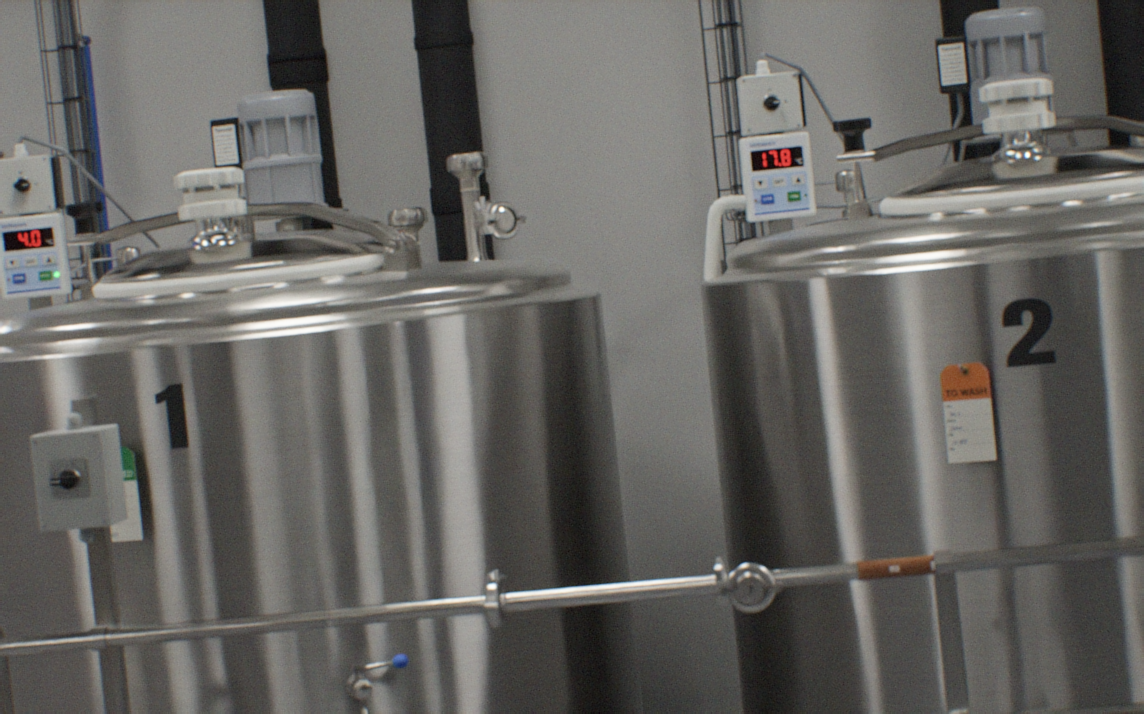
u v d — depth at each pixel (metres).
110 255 5.689
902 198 4.619
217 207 4.590
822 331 4.362
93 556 4.027
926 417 4.270
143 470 4.391
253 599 4.375
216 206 4.589
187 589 4.387
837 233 4.423
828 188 5.545
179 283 4.496
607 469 4.772
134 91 5.701
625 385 5.615
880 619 4.344
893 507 4.312
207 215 4.588
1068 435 4.209
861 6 5.518
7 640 4.010
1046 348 4.207
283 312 4.406
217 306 4.415
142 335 4.426
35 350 4.518
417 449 4.423
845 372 4.340
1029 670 4.243
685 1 5.558
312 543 4.377
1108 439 4.206
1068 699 4.232
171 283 4.502
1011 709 4.255
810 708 4.472
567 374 4.646
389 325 4.404
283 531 4.371
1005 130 4.433
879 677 4.356
